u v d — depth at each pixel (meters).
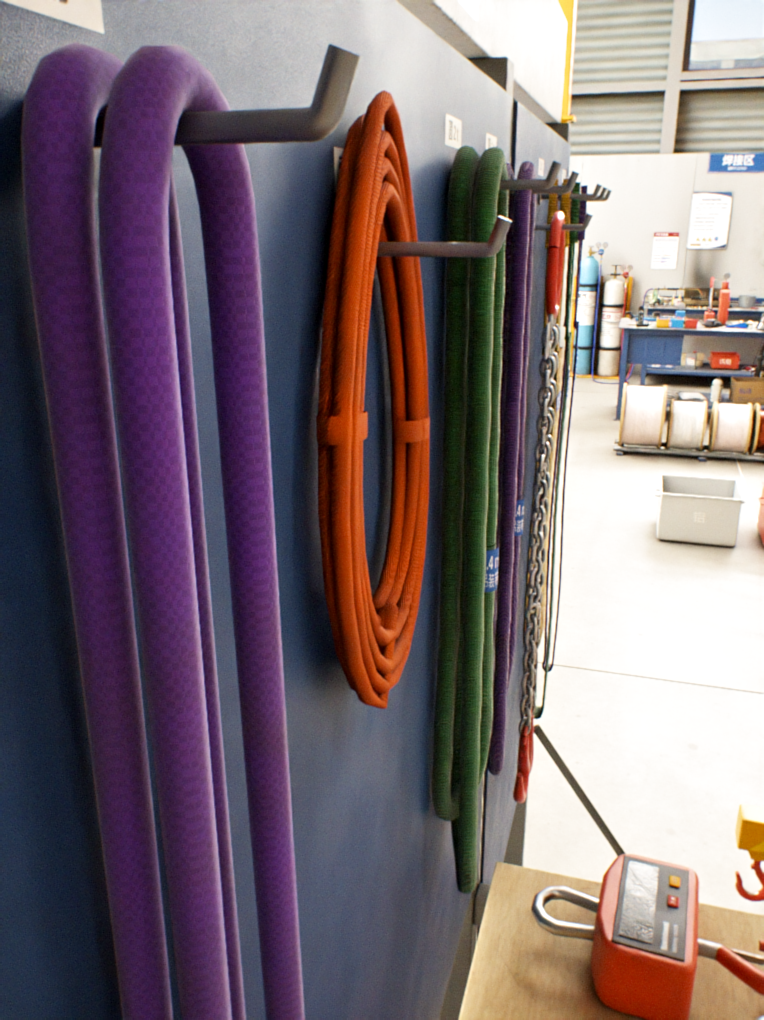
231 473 0.277
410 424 0.557
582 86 9.307
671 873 1.185
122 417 0.219
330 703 0.518
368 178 0.425
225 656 0.370
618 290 9.551
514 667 1.531
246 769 0.320
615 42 9.244
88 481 0.231
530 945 1.196
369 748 0.616
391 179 0.469
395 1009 0.792
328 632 0.502
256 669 0.300
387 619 0.544
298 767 0.473
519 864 2.223
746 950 1.186
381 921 0.703
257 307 0.262
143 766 0.268
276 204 0.377
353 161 0.435
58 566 0.253
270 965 0.350
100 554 0.239
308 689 0.477
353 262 0.420
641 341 7.641
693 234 9.427
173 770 0.252
